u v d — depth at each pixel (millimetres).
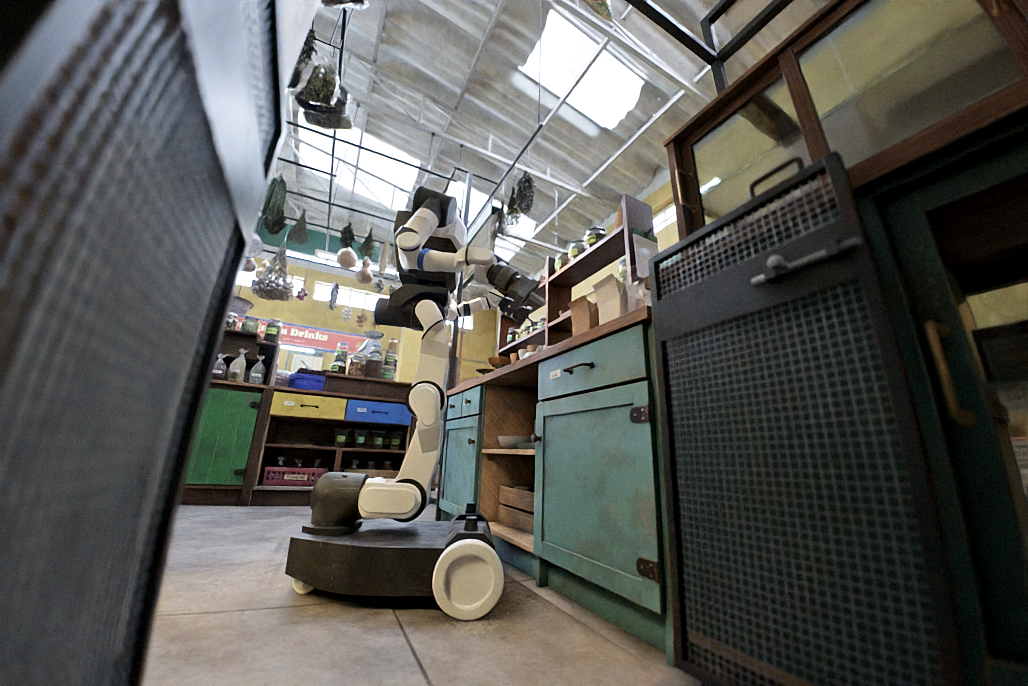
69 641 218
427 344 1405
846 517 511
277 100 486
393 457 3613
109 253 208
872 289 483
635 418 965
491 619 989
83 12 133
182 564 1240
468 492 1910
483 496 1841
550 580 1263
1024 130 399
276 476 2692
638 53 3662
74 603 266
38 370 204
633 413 974
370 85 4902
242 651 742
